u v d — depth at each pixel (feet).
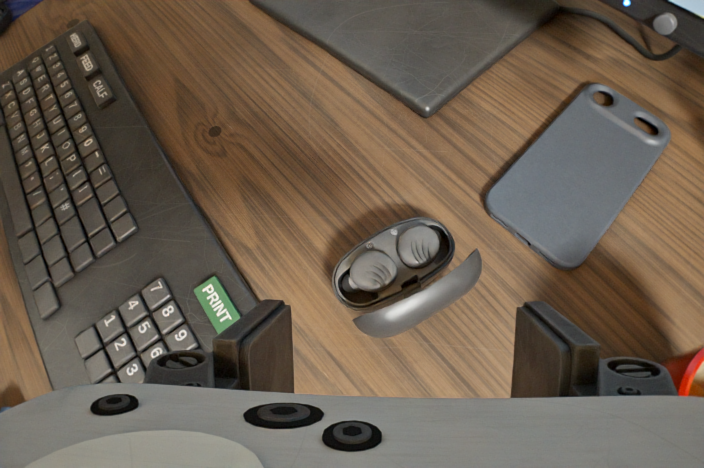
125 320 0.903
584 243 0.903
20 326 1.002
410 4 1.265
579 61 1.163
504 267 0.933
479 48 1.156
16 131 1.211
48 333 0.928
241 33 1.360
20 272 1.009
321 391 0.867
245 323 0.328
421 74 1.133
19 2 1.685
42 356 0.906
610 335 0.842
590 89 1.069
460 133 1.094
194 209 1.025
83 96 1.257
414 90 1.112
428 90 1.107
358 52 1.194
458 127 1.103
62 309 0.950
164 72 1.326
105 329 0.898
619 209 0.928
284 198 1.069
